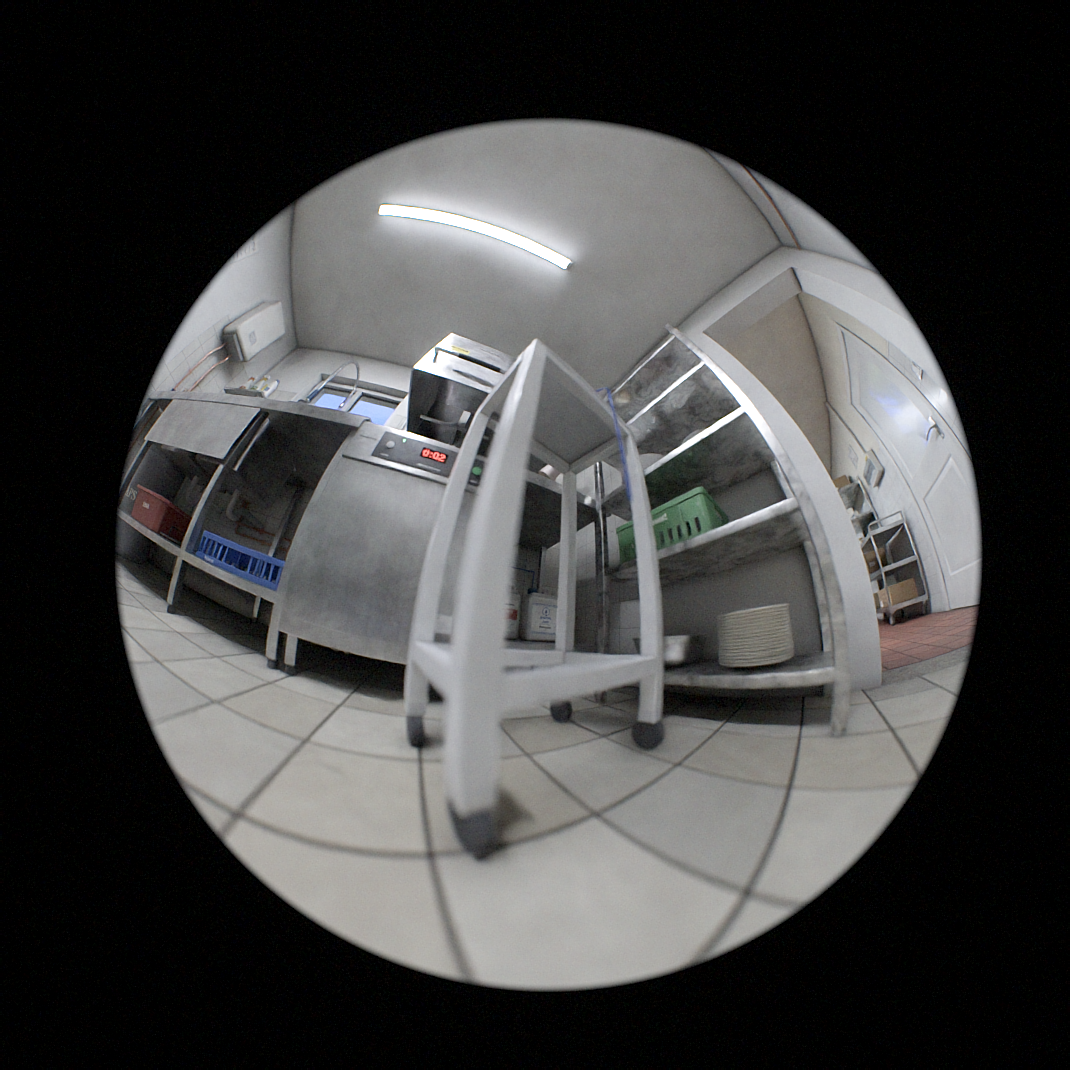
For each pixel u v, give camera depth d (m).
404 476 0.641
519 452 0.266
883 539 0.672
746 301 0.539
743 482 0.706
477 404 1.522
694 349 0.595
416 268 0.670
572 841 0.122
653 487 0.846
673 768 0.250
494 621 0.192
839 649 0.180
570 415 0.624
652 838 0.110
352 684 0.469
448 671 0.189
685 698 0.659
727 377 0.476
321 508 0.469
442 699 0.588
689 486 0.803
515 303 1.078
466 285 0.896
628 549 0.827
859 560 0.277
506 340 1.384
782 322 0.665
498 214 0.398
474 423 0.560
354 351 1.176
